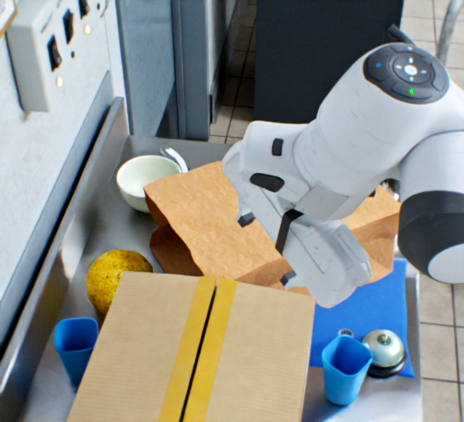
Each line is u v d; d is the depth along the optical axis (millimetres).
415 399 1235
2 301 1189
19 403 1201
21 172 1221
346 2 2735
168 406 962
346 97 670
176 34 2764
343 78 684
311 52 2891
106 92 1621
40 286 1262
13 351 1172
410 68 659
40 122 1280
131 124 1855
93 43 1519
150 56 2469
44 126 1300
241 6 3703
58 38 1187
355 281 803
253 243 1248
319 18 2791
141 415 956
